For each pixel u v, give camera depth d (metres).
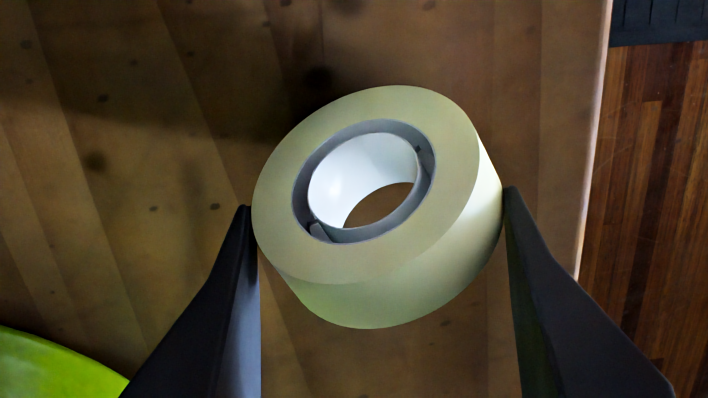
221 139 0.300
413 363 0.385
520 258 0.258
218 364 0.238
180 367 0.238
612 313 1.995
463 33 0.279
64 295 0.344
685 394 2.233
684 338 2.078
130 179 0.309
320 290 0.263
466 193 0.259
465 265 0.265
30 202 0.312
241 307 0.262
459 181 0.262
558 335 0.236
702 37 1.524
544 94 0.297
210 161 0.306
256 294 0.282
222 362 0.240
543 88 0.295
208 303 0.253
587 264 1.883
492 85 0.293
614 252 1.865
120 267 0.336
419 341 0.376
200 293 0.256
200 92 0.287
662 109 1.625
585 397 0.221
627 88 1.589
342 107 0.289
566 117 0.304
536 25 0.279
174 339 0.245
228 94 0.289
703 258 1.899
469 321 0.370
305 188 0.285
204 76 0.283
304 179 0.284
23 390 0.330
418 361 0.385
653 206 1.786
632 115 1.630
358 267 0.259
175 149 0.301
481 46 0.283
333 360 0.380
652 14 1.483
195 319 0.249
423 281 0.260
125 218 0.320
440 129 0.273
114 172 0.306
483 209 0.265
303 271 0.264
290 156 0.286
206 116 0.294
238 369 0.256
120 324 0.357
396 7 0.272
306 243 0.268
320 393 0.395
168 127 0.295
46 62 0.275
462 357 0.385
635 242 1.850
